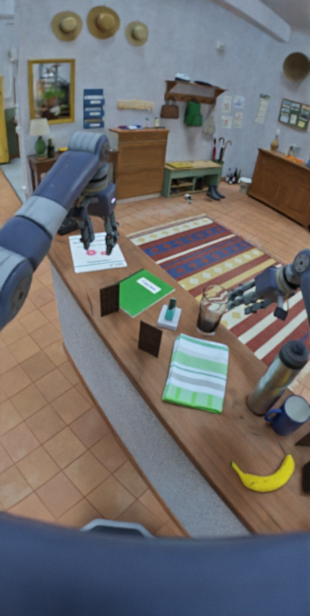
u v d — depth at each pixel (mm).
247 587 77
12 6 2499
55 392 1753
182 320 966
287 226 4006
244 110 4388
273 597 72
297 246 3553
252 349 2162
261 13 2468
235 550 97
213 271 2899
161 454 982
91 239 702
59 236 1309
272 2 2242
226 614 68
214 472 595
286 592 73
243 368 833
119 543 101
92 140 457
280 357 586
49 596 70
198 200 4322
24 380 1787
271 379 620
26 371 1842
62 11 2078
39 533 98
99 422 1635
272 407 734
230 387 780
